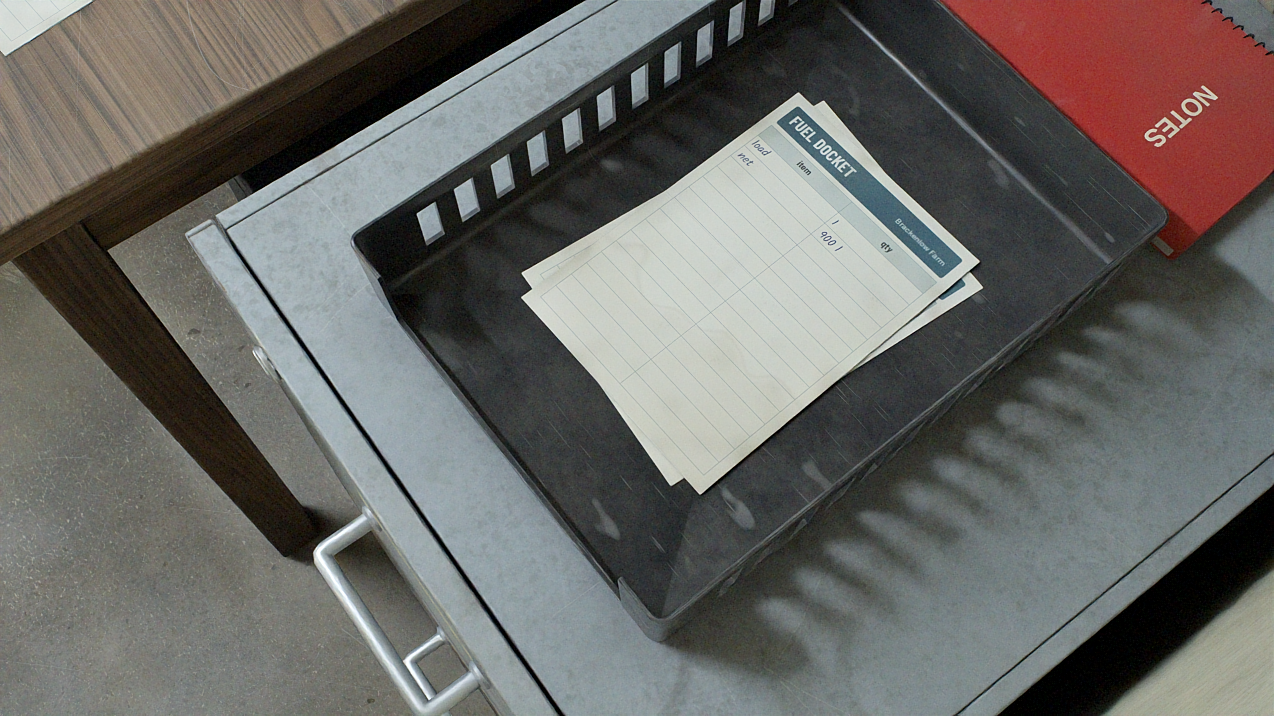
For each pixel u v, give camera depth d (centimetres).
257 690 133.2
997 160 75.1
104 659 134.2
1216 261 73.2
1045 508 67.2
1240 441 68.9
